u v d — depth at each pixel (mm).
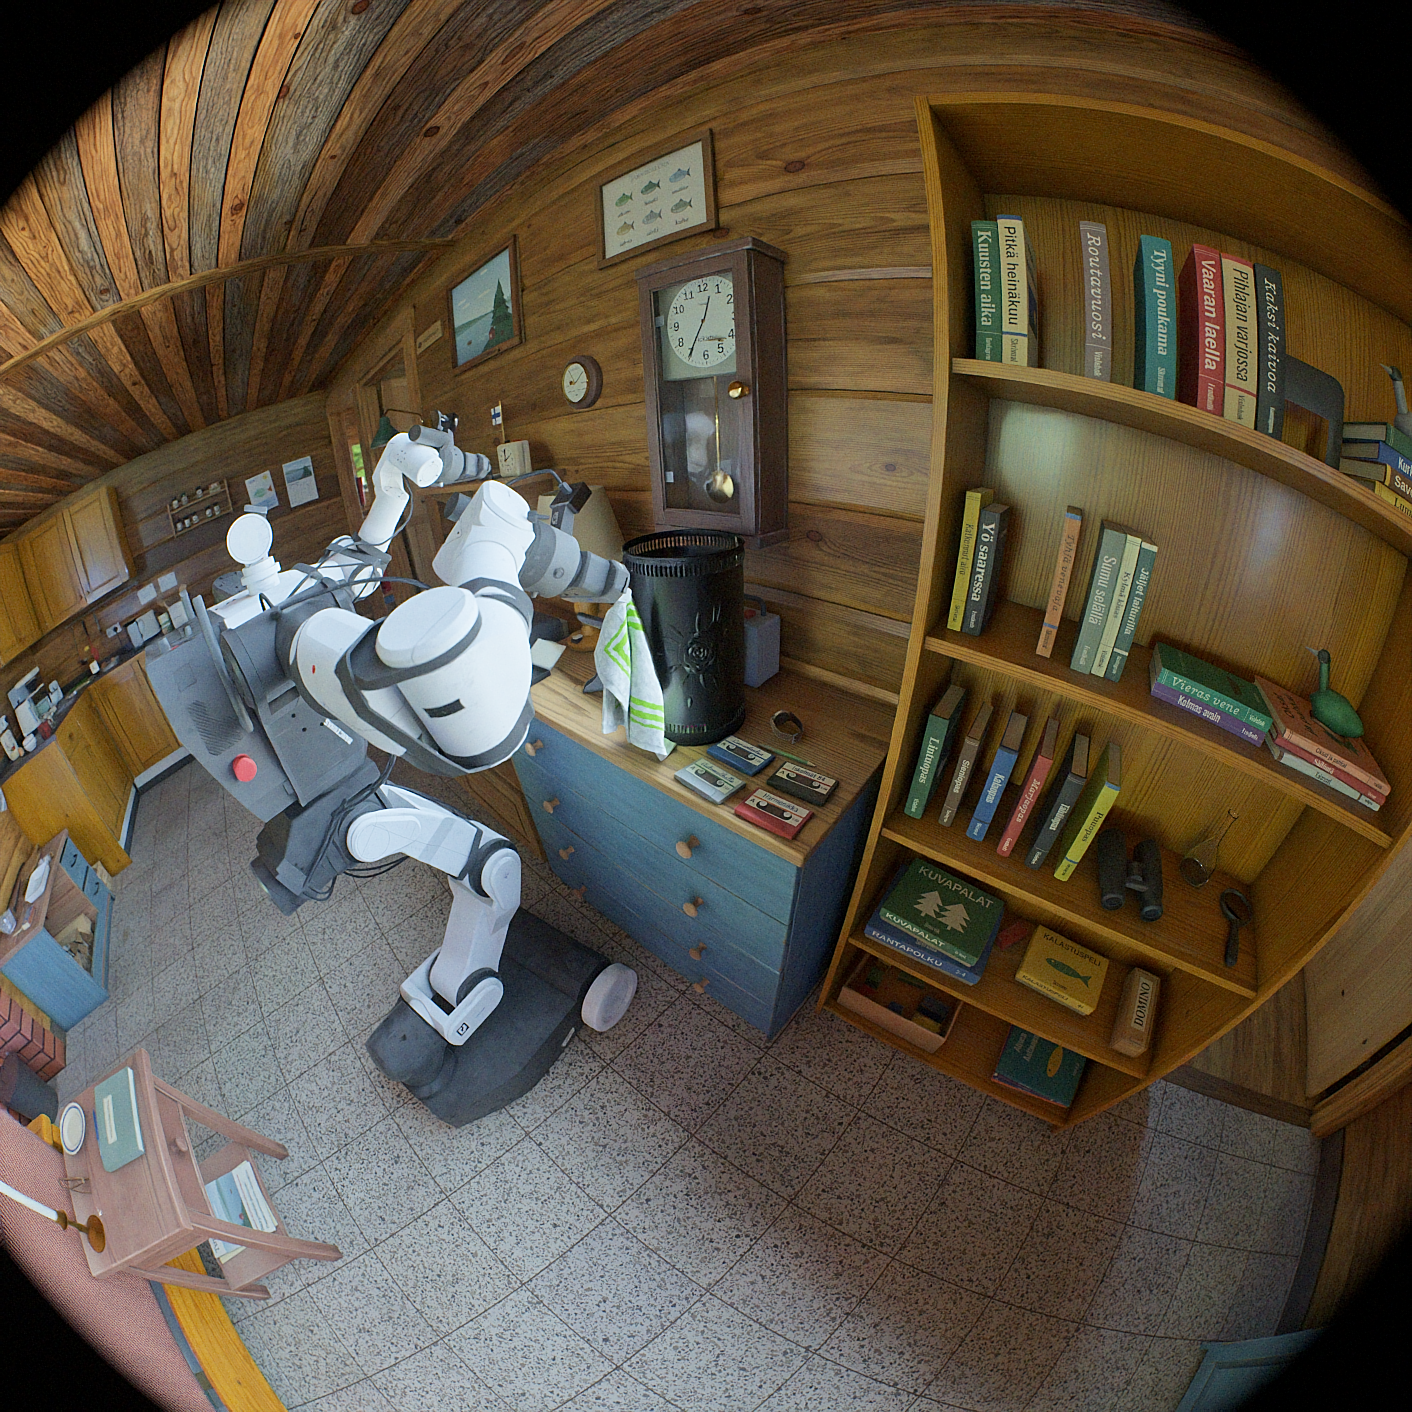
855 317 636
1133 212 235
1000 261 324
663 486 958
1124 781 684
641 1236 730
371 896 1578
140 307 393
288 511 2794
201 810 1937
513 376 1241
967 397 477
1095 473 521
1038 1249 530
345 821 670
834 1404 304
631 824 1005
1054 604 507
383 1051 805
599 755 929
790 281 664
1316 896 310
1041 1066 874
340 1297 407
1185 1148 568
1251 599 411
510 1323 489
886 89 299
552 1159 889
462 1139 902
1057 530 606
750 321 652
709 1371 418
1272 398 188
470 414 1479
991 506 544
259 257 598
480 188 756
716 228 651
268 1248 346
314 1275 432
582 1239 714
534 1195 800
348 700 297
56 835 970
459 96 328
